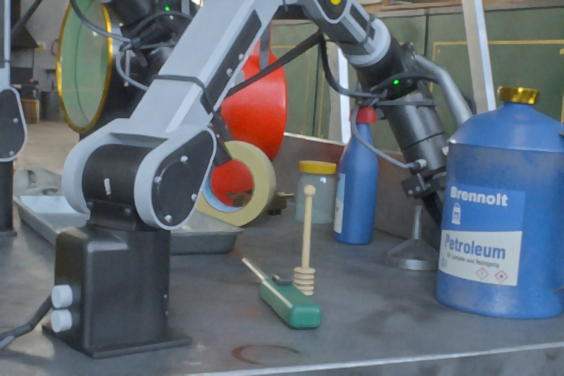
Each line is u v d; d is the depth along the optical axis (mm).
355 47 984
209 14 776
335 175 1485
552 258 863
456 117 942
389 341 756
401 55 1032
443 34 4513
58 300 674
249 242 1185
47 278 898
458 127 942
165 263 702
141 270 683
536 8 3882
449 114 4464
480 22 2272
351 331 780
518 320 855
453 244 888
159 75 743
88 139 717
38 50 19804
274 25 6335
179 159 682
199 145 701
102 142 718
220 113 1355
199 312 810
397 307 879
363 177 1206
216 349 701
